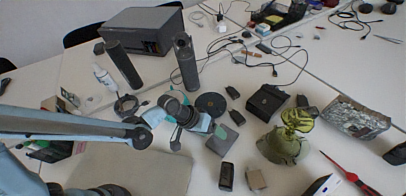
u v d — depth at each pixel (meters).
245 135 0.553
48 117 0.194
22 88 0.942
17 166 0.202
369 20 0.885
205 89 0.721
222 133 0.468
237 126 0.572
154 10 0.969
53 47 2.011
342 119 0.489
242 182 0.461
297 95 0.608
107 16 2.025
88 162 0.549
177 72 0.802
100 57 1.002
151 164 0.514
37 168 0.581
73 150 0.607
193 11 1.275
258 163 0.488
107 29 0.903
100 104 0.728
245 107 0.611
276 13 0.976
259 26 0.883
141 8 1.024
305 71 0.711
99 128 0.214
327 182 0.365
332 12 0.994
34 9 1.704
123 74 0.675
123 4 2.009
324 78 0.662
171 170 0.494
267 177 0.461
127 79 0.698
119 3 1.984
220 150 0.510
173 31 0.939
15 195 0.204
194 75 0.647
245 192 0.444
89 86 0.825
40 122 0.160
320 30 0.887
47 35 1.903
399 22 0.837
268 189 0.441
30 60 2.004
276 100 0.558
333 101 0.501
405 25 0.814
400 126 0.497
